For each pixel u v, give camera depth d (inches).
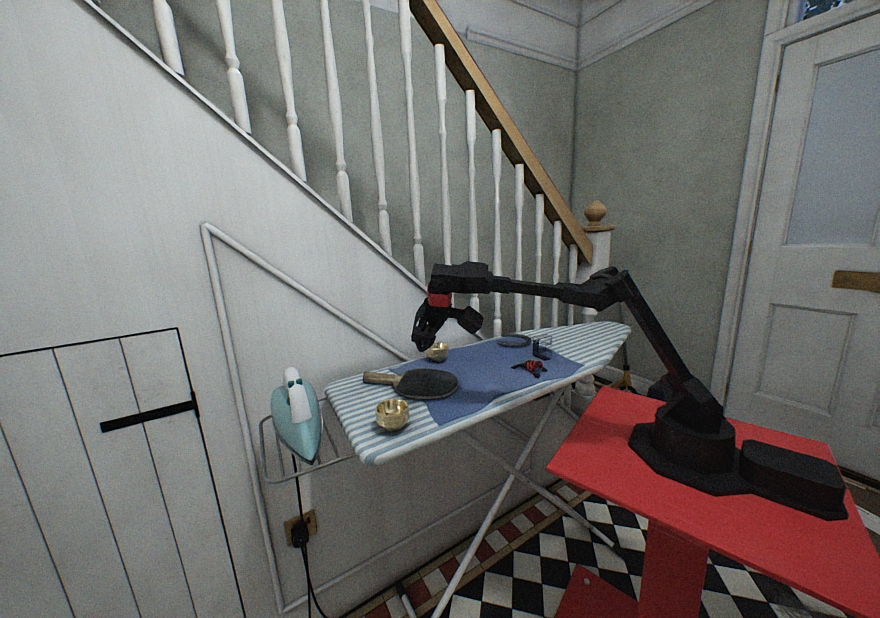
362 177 68.84
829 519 19.81
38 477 25.90
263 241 31.01
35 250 23.70
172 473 30.51
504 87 83.21
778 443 26.64
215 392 31.07
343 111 64.81
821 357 62.16
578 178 99.65
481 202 85.52
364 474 40.95
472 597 43.96
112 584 29.57
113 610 29.94
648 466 24.97
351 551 41.87
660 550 27.03
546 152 94.26
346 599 42.71
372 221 71.52
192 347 29.54
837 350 60.29
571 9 88.37
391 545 45.04
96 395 26.86
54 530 26.92
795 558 17.81
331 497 39.14
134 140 25.38
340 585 41.88
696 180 74.29
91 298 25.63
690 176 75.15
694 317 78.74
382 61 67.00
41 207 23.50
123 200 25.62
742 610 40.84
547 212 52.19
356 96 65.57
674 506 21.41
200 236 28.49
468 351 41.76
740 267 69.55
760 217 66.07
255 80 56.76
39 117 22.76
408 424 26.80
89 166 24.38
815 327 62.24
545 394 34.40
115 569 29.50
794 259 62.85
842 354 59.71
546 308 105.57
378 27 65.52
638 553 48.49
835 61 55.46
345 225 34.65
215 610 34.59
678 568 26.35
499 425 52.17
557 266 53.59
